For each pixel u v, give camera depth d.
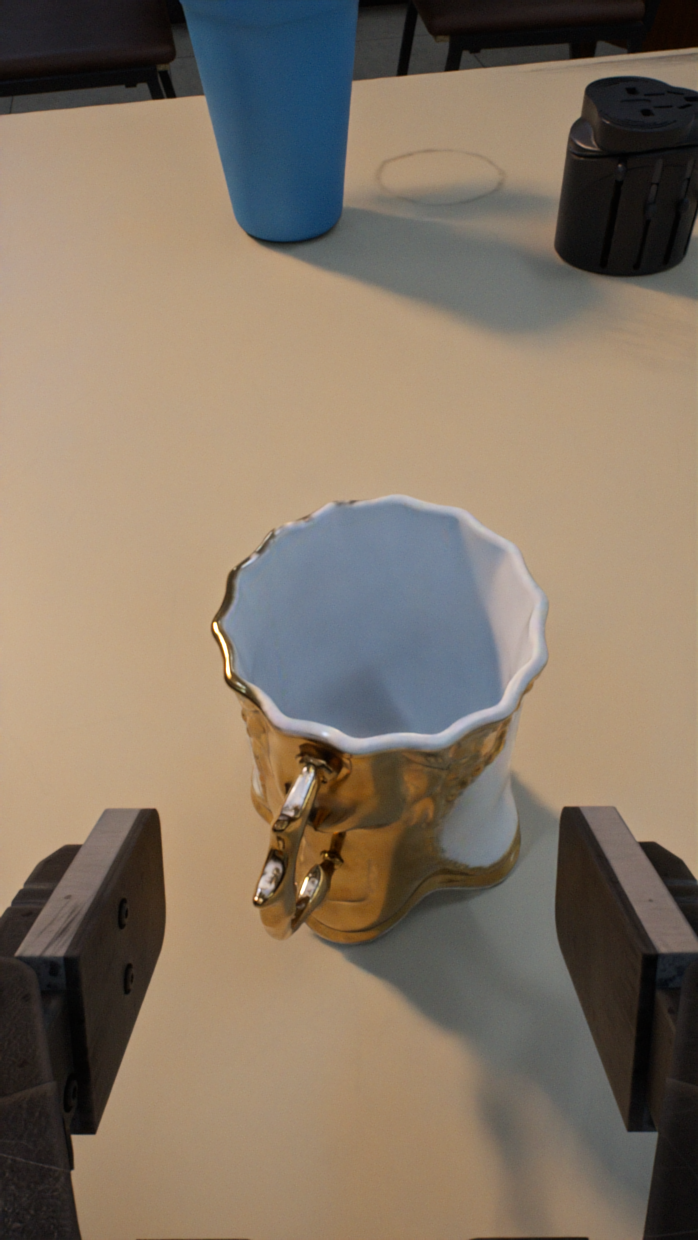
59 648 0.254
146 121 0.503
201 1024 0.187
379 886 0.183
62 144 0.485
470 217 0.418
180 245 0.408
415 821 0.165
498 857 0.196
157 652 0.252
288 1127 0.174
